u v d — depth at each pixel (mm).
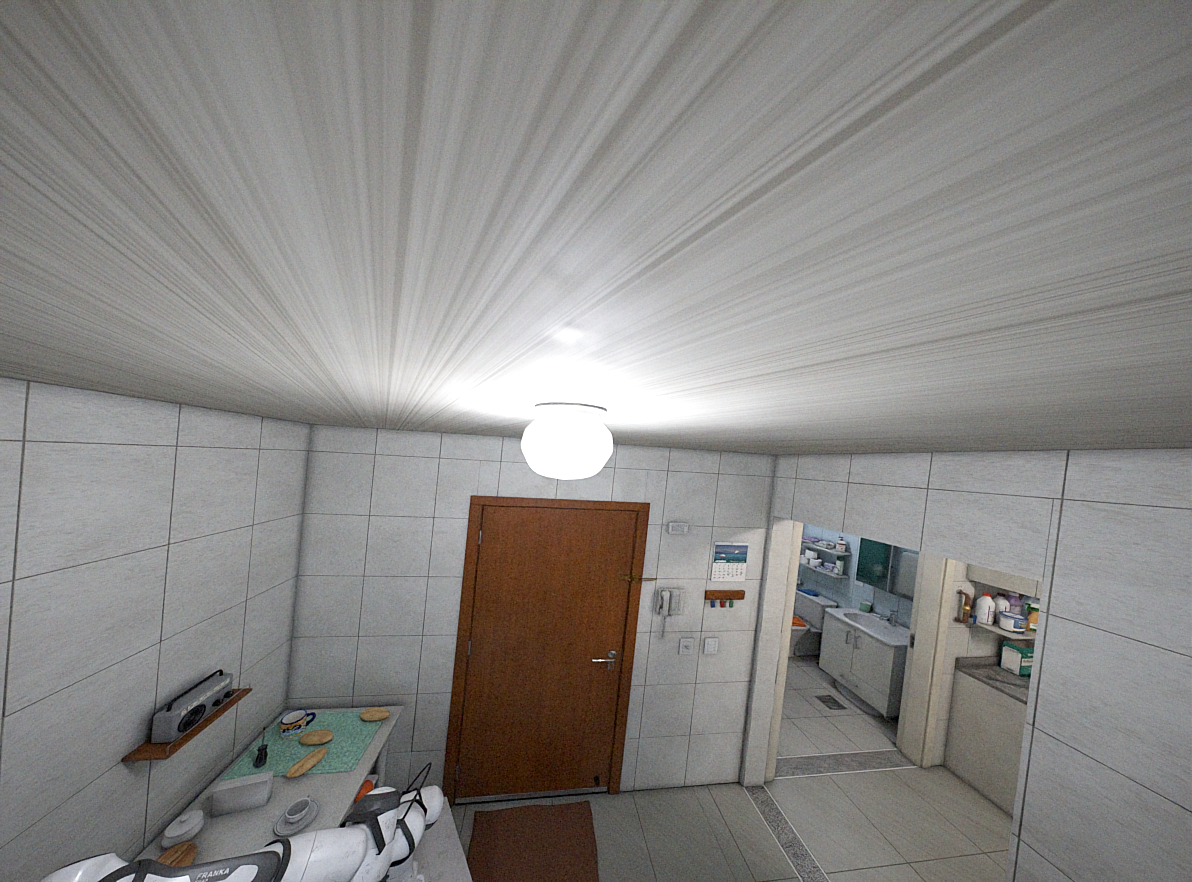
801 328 235
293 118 105
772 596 1921
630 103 95
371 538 1642
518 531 1740
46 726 790
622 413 682
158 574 997
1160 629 716
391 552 1657
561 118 100
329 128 107
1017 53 79
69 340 376
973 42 77
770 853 1604
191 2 78
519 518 1739
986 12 72
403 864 958
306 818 1134
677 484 1853
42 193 144
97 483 838
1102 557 797
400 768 1695
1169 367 267
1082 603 819
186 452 1041
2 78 98
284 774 1281
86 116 108
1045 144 99
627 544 1824
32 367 553
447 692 1717
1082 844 785
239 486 1239
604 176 119
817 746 2252
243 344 352
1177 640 696
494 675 1746
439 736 1716
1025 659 2062
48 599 772
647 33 79
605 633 1822
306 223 154
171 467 1003
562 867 1498
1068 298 179
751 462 1910
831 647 2905
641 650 1853
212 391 709
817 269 166
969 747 2045
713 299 202
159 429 961
